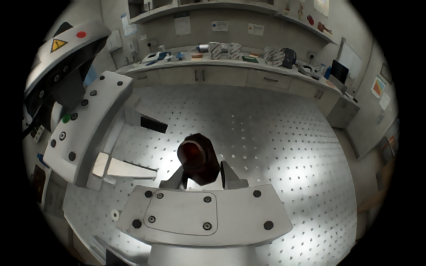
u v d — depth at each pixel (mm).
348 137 1191
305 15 528
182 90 811
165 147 480
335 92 722
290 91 947
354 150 959
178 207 58
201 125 564
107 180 53
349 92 969
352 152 969
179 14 863
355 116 976
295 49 965
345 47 466
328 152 403
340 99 900
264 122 568
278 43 988
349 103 854
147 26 952
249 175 387
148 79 1064
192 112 633
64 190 335
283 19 703
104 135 66
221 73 955
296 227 219
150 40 1130
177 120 593
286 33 845
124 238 194
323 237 132
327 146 429
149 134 532
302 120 576
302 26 655
